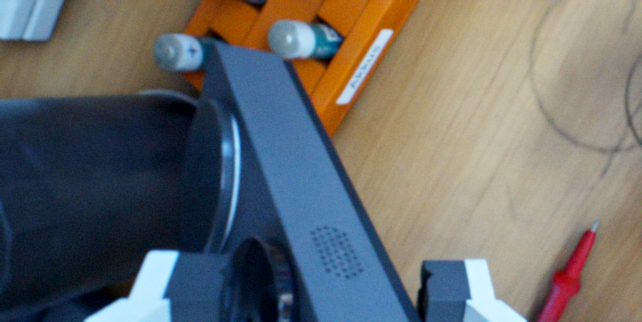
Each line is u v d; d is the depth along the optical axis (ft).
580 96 1.060
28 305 0.792
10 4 1.051
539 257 1.105
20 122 0.786
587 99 1.059
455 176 1.102
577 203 1.085
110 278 0.900
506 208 1.100
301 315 0.467
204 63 0.982
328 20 1.000
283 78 0.691
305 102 0.679
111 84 1.147
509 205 1.098
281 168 0.563
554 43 1.052
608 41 1.042
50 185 0.773
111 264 0.875
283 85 0.679
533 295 1.116
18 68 1.162
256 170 0.561
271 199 0.529
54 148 0.796
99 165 0.840
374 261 0.521
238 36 1.019
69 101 0.888
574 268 1.062
